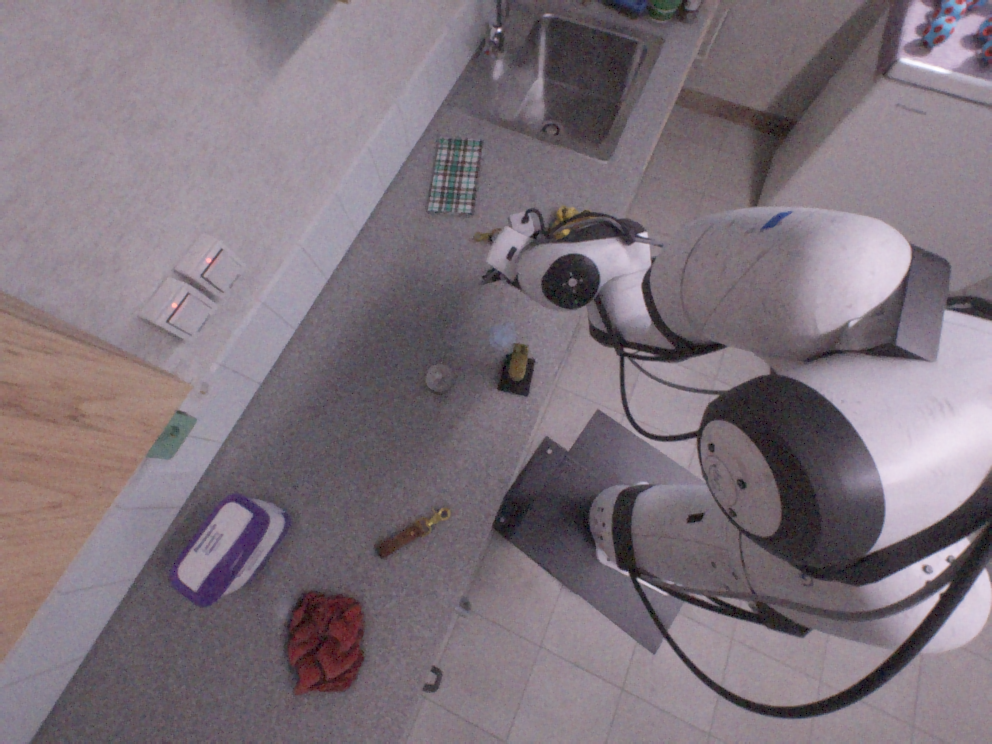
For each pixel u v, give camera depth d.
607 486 0.864
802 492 0.198
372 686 0.771
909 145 1.519
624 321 0.560
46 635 0.697
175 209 0.629
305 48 0.729
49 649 0.714
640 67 1.246
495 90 1.240
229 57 0.614
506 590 1.632
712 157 2.276
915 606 0.215
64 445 0.299
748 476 0.219
